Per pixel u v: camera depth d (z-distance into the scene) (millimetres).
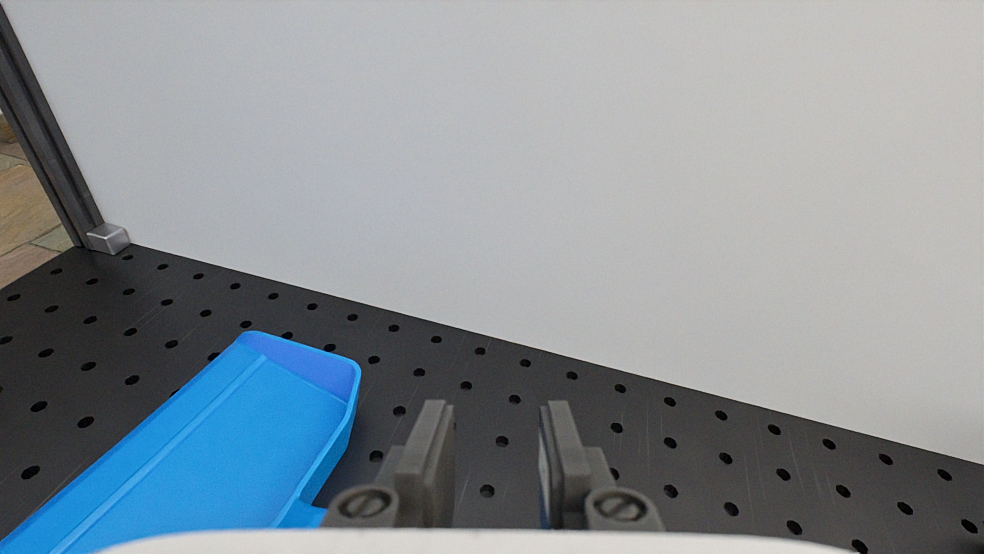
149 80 485
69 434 433
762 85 346
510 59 382
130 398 466
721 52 341
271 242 573
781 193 385
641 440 475
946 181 350
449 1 369
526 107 400
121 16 452
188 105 490
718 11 328
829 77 333
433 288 546
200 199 563
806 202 384
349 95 436
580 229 452
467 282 527
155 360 502
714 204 405
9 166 2352
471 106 412
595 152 406
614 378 533
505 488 427
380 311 584
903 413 475
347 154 473
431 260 523
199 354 513
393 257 535
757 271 429
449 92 410
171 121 508
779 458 472
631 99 375
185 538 56
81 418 446
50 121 544
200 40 444
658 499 430
